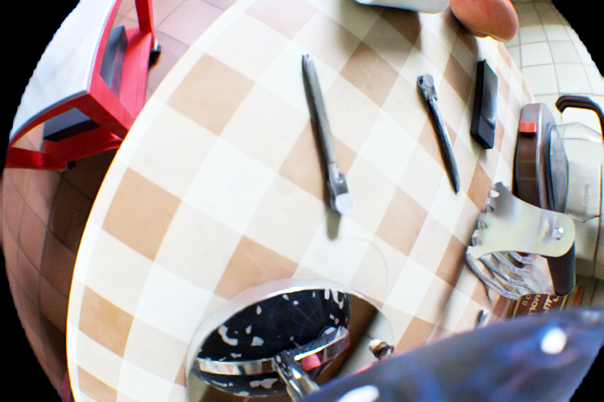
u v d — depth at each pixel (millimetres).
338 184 155
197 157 131
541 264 218
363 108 166
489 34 173
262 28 135
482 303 248
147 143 119
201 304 137
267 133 144
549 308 224
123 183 115
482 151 223
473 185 218
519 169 242
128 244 119
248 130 140
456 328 232
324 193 161
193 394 120
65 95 166
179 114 124
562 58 401
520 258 250
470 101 212
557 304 215
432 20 190
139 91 540
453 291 220
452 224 209
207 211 135
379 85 170
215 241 138
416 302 201
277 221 151
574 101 158
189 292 134
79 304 104
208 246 137
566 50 373
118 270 116
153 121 119
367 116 168
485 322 259
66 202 618
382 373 51
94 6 145
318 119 153
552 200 238
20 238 482
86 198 658
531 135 231
